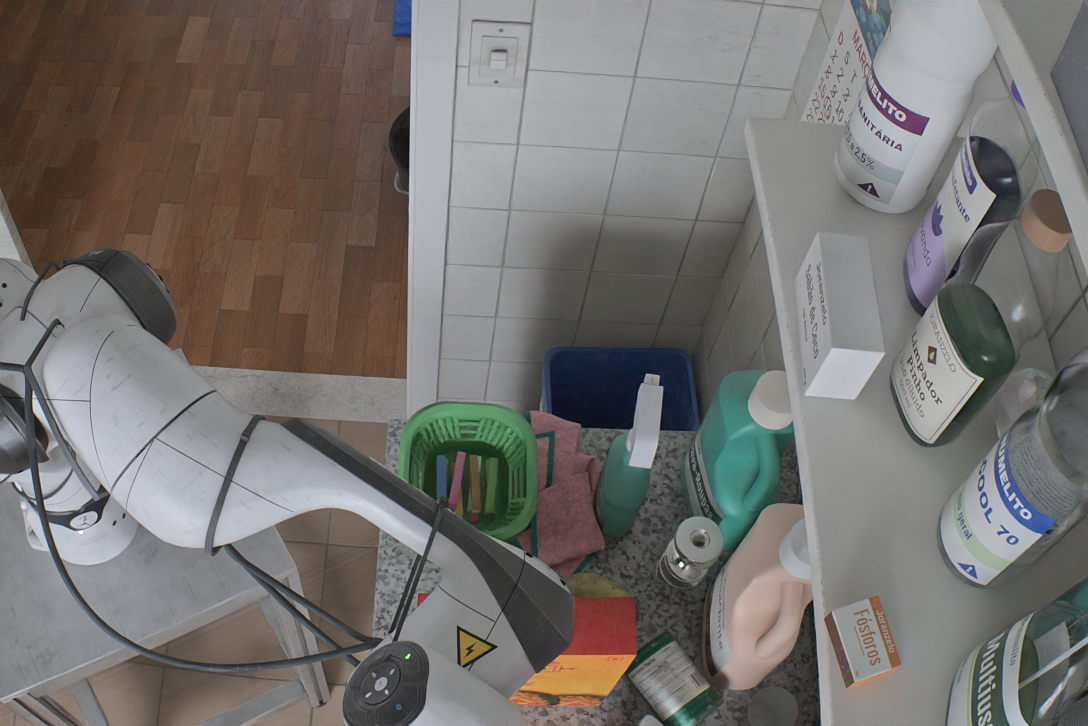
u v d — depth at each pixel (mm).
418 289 1898
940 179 853
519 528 1199
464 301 1943
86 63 3045
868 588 631
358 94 2977
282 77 3014
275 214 2707
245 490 714
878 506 668
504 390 2185
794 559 960
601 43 1447
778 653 1054
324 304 2543
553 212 1738
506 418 1290
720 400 1167
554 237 1786
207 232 2667
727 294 1810
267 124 2899
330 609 2085
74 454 1192
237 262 2612
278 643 2036
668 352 1985
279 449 729
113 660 1298
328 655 764
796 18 1384
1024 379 674
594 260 1831
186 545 731
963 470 683
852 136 809
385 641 734
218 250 2634
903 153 769
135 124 2893
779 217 821
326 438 742
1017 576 629
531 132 1592
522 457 1279
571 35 1439
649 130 1575
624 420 2177
